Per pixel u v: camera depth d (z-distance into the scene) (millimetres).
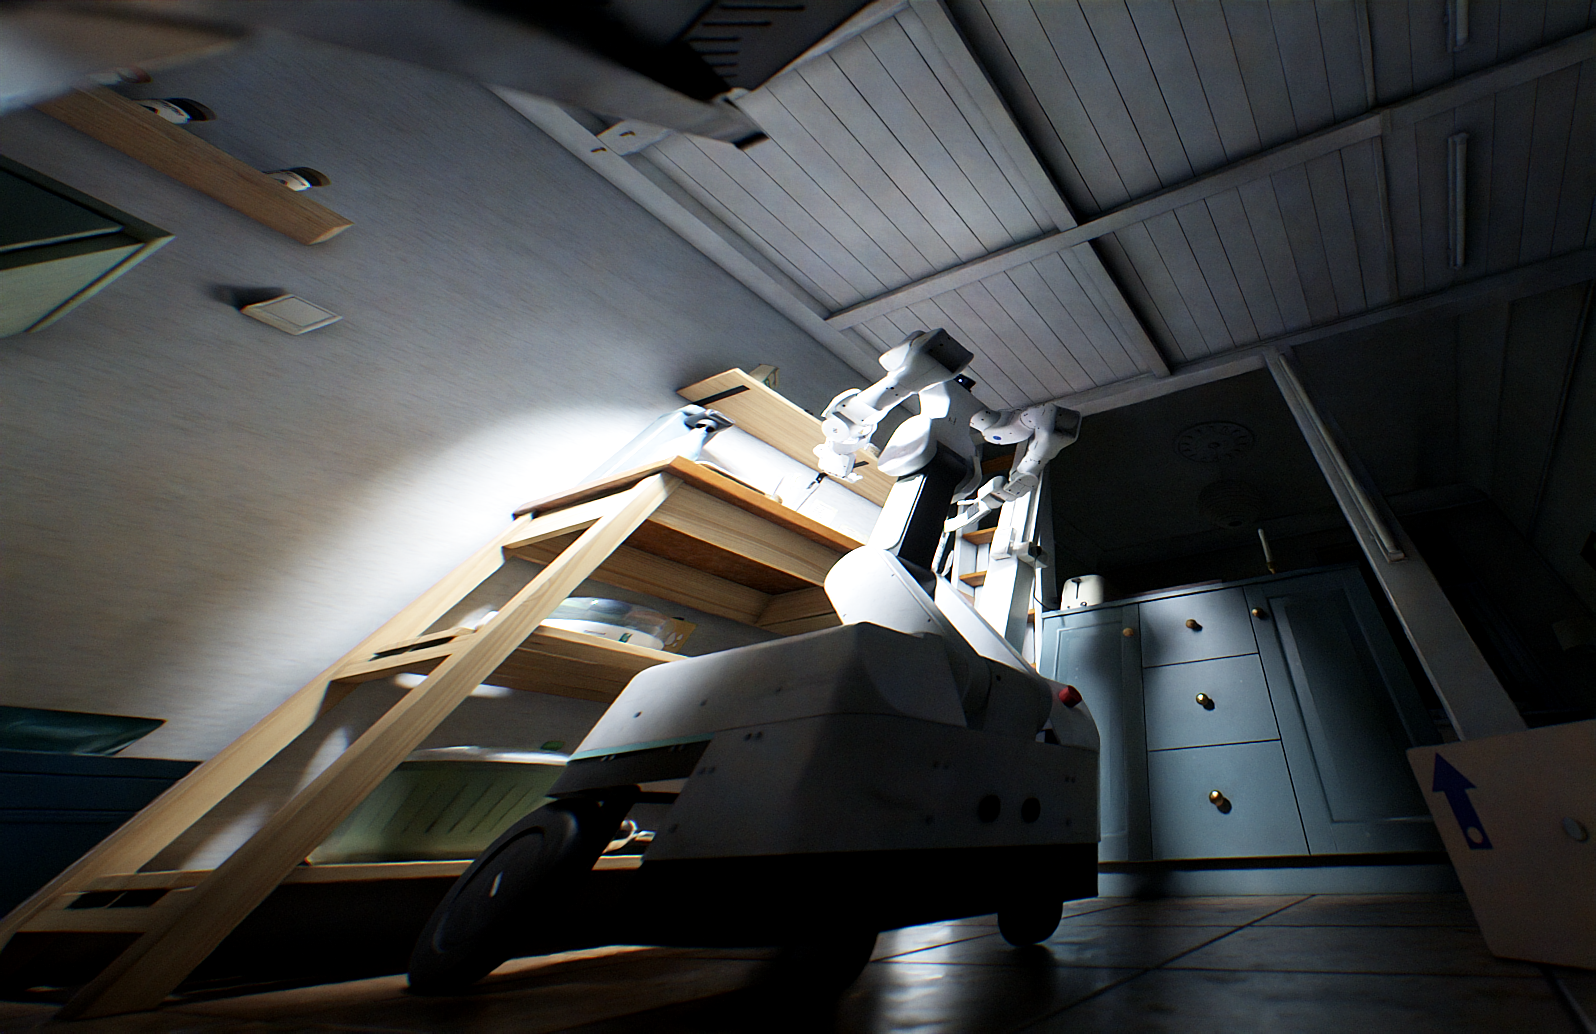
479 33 134
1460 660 1106
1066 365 2515
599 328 1485
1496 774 522
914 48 1504
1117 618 1678
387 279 1141
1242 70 1575
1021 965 522
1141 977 453
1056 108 1638
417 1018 420
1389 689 1251
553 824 600
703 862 464
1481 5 1469
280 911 773
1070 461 4838
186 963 503
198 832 745
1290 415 4416
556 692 1081
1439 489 5425
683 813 514
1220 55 1543
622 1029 369
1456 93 1565
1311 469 5075
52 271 629
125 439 812
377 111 1240
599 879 1066
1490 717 1012
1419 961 469
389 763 644
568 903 588
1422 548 5178
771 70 421
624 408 1459
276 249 1020
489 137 1430
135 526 792
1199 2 1444
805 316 2131
